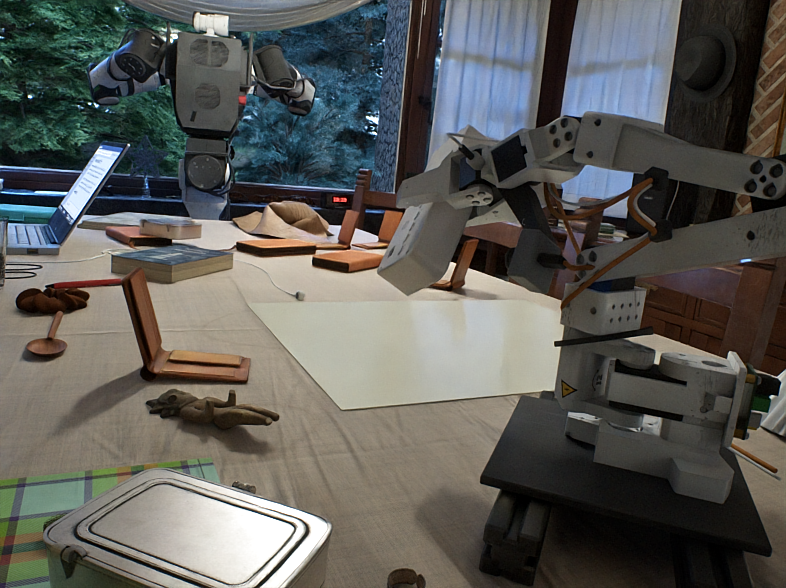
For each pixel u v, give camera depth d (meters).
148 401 0.516
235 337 0.728
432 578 0.331
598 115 0.393
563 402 0.429
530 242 0.428
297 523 0.313
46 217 1.453
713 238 0.339
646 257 0.371
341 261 1.209
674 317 1.834
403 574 0.323
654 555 0.370
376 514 0.388
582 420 0.436
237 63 1.977
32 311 0.746
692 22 2.403
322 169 10.335
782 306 1.540
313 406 0.547
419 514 0.392
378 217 2.939
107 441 0.448
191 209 2.249
